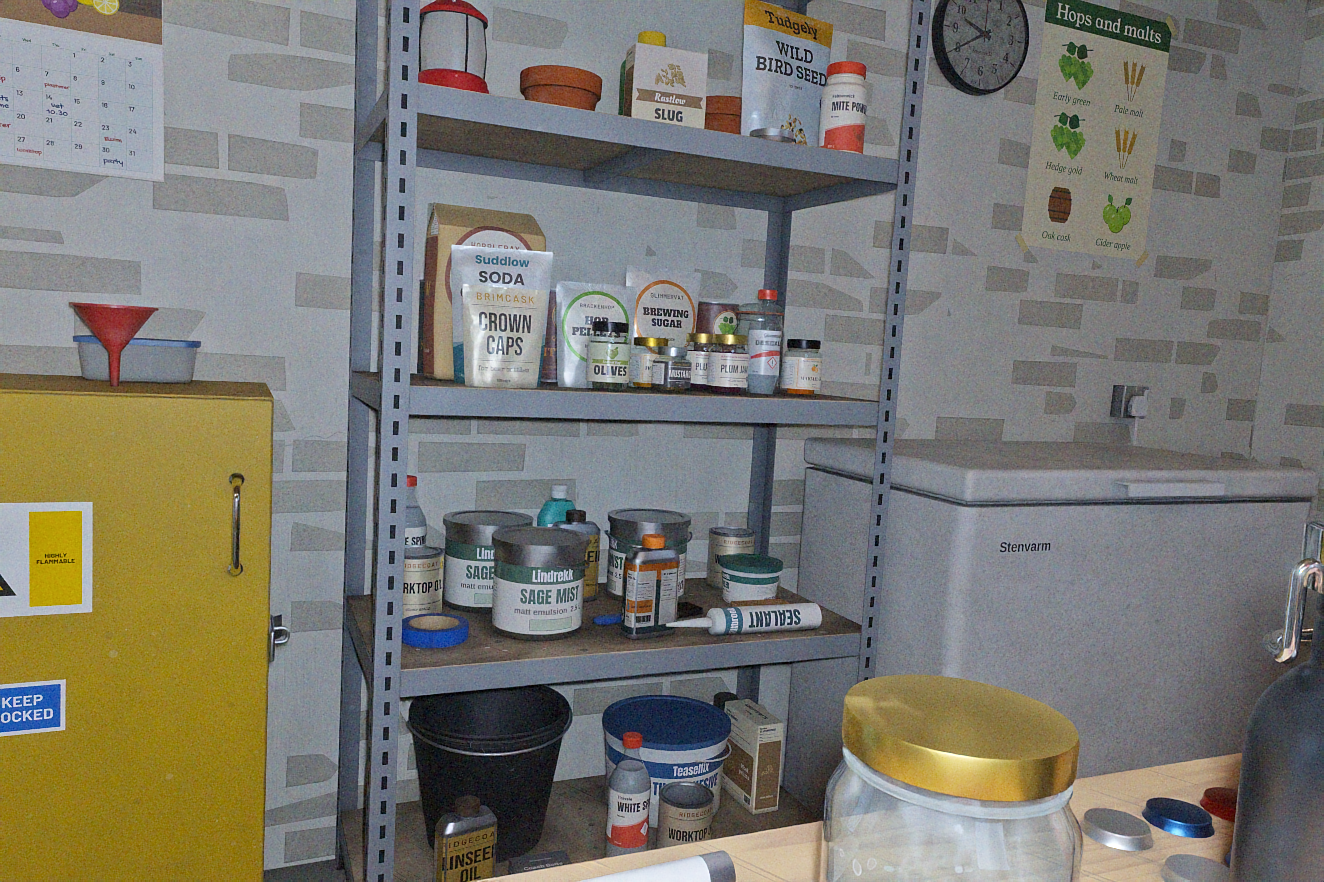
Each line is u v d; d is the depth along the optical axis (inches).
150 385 58.60
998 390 95.15
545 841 70.78
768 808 77.15
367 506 72.19
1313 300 104.68
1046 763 12.44
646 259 78.80
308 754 72.59
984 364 94.07
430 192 71.41
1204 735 75.88
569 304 63.68
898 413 90.67
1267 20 103.73
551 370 71.04
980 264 92.47
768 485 84.74
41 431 49.76
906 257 67.42
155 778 53.80
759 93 68.54
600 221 76.87
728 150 61.18
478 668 58.52
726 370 65.95
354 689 73.11
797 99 70.07
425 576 65.77
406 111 53.11
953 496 64.99
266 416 53.88
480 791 65.66
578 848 70.06
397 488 55.25
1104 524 69.03
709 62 79.02
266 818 71.92
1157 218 100.88
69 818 52.35
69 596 51.09
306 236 68.39
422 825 72.13
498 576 64.19
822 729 78.88
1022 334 95.53
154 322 65.25
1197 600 73.81
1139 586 71.16
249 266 67.16
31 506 49.95
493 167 72.67
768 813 77.01
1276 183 107.27
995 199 92.27
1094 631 69.86
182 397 52.39
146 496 51.98
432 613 65.06
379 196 70.02
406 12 52.54
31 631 50.62
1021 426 96.86
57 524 50.49
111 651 52.19
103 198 63.32
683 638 65.91
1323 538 10.75
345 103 68.42
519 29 72.63
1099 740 71.32
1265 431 109.20
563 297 63.60
